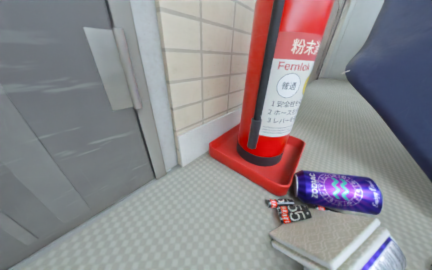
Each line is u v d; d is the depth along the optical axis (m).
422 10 0.314
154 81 0.220
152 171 0.269
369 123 0.608
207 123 0.338
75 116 0.155
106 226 0.205
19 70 0.115
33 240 0.159
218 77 0.318
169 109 0.260
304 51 0.212
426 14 0.304
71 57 0.137
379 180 0.313
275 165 0.338
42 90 0.129
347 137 0.486
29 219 0.151
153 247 0.186
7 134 0.120
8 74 0.111
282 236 0.186
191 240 0.196
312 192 0.226
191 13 0.215
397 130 0.292
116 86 0.175
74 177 0.173
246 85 0.290
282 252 0.189
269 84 0.243
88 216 0.203
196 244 0.192
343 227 0.163
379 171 0.339
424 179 0.320
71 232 0.198
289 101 0.253
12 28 0.105
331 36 1.545
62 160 0.159
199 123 0.323
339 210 0.246
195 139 0.322
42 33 0.118
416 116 0.274
